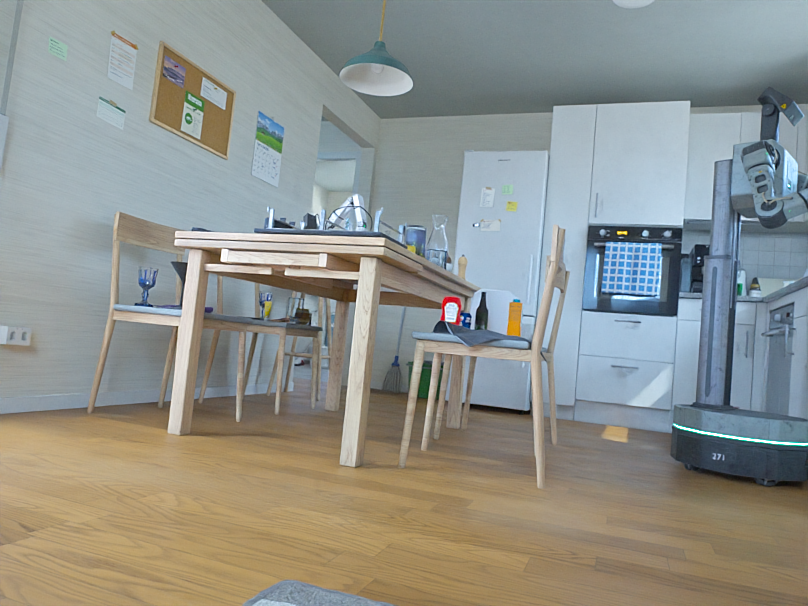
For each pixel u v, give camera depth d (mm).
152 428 2309
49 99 2399
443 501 1652
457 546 1288
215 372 3500
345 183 7895
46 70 2377
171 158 3055
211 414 2816
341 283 3354
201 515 1325
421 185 5264
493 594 1050
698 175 4177
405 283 2348
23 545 1055
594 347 4081
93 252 2650
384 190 5380
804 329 2917
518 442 2882
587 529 1510
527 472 2171
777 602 1131
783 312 3360
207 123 3273
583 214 4192
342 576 1066
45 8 2353
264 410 3137
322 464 1972
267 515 1373
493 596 1041
